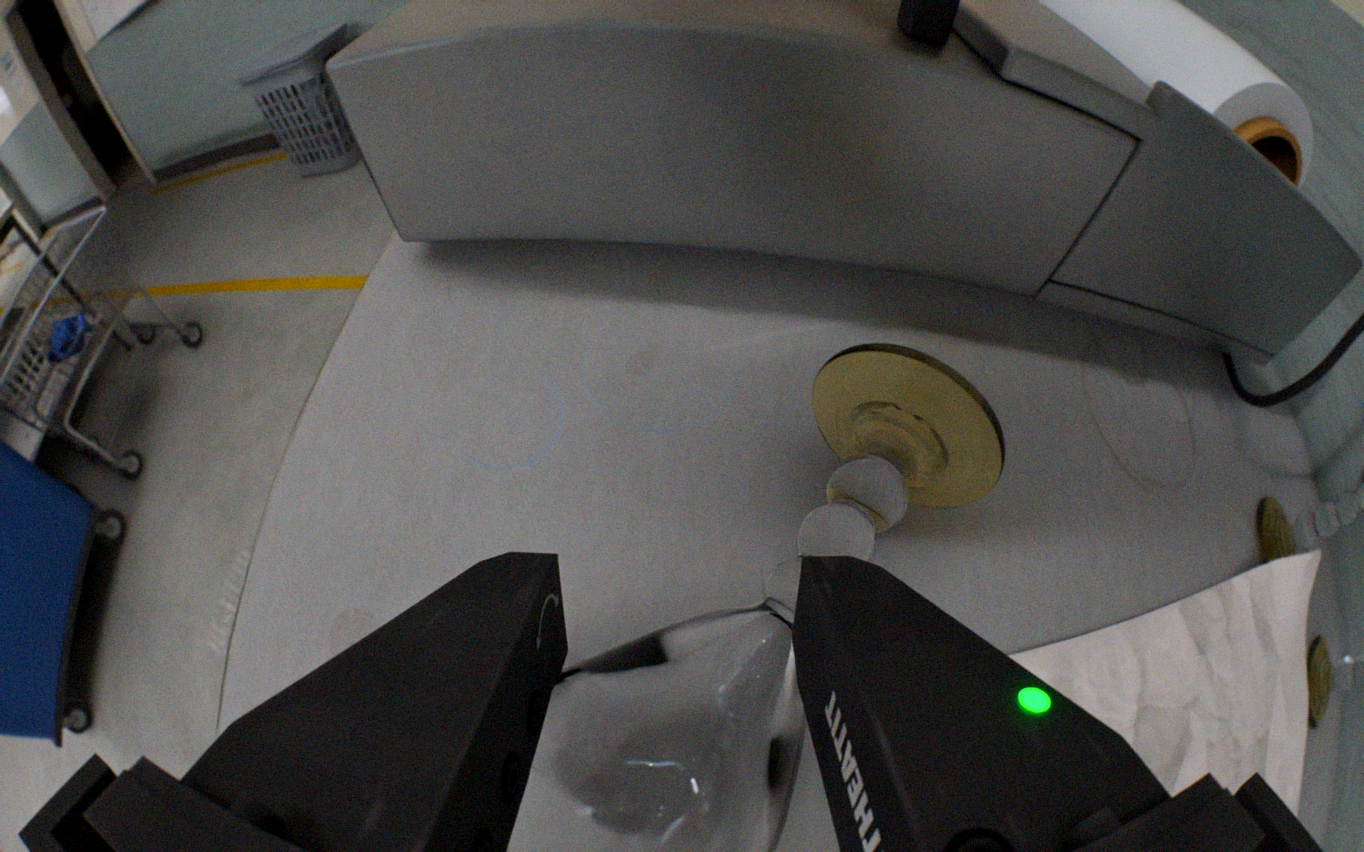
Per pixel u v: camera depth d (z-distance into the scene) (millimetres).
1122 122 106
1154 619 126
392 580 141
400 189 175
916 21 116
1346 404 121
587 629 137
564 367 182
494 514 154
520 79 134
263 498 1047
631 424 171
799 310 198
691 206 177
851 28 120
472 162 164
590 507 156
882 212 167
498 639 67
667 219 184
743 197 171
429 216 188
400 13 144
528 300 199
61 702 495
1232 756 83
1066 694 118
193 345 1277
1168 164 110
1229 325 163
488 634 68
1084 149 120
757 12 123
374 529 149
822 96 131
